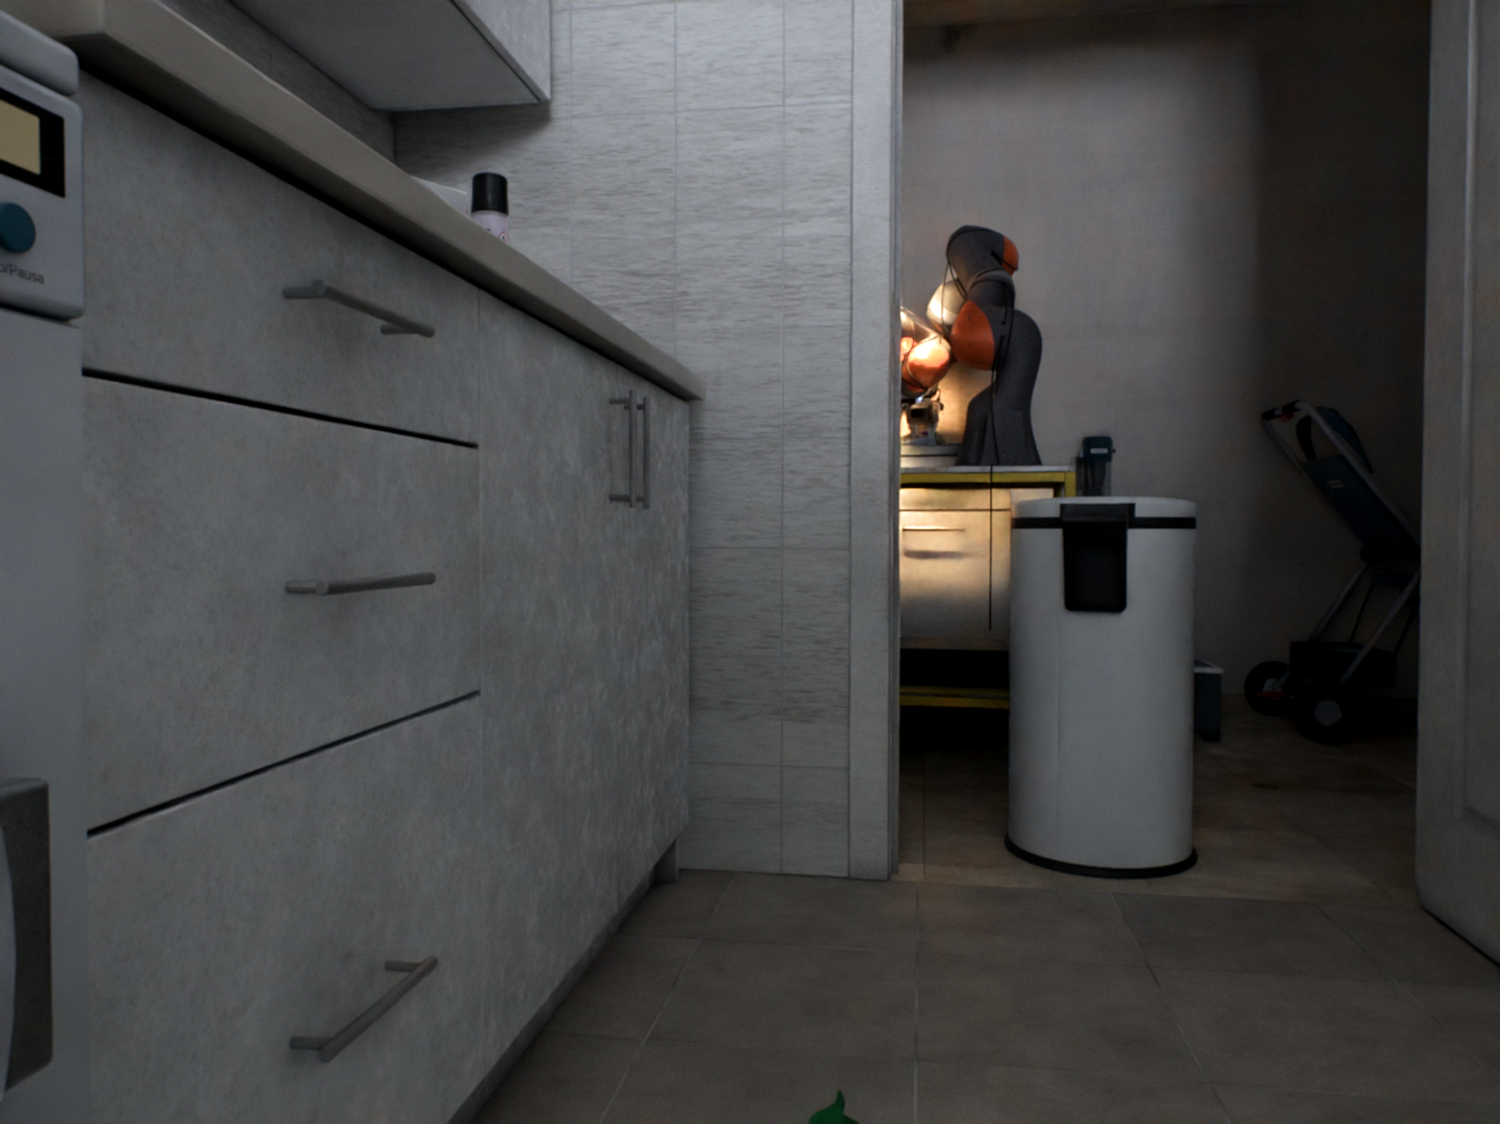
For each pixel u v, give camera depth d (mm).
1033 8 3778
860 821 1943
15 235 448
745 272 1964
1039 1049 1313
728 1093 1209
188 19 1482
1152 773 1963
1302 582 3706
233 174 650
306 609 730
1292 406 3305
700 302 1978
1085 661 1969
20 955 427
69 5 510
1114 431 3789
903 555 3367
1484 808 1600
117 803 559
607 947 1632
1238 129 3701
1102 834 1966
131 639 568
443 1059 945
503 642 1075
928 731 3403
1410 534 3195
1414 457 3641
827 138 1935
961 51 3837
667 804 1776
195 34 570
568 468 1269
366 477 808
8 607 456
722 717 1992
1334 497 3524
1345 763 2945
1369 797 2567
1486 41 1608
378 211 789
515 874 1110
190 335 613
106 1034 553
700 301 1978
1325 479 3483
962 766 2896
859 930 1704
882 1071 1259
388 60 1760
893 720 1980
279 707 700
